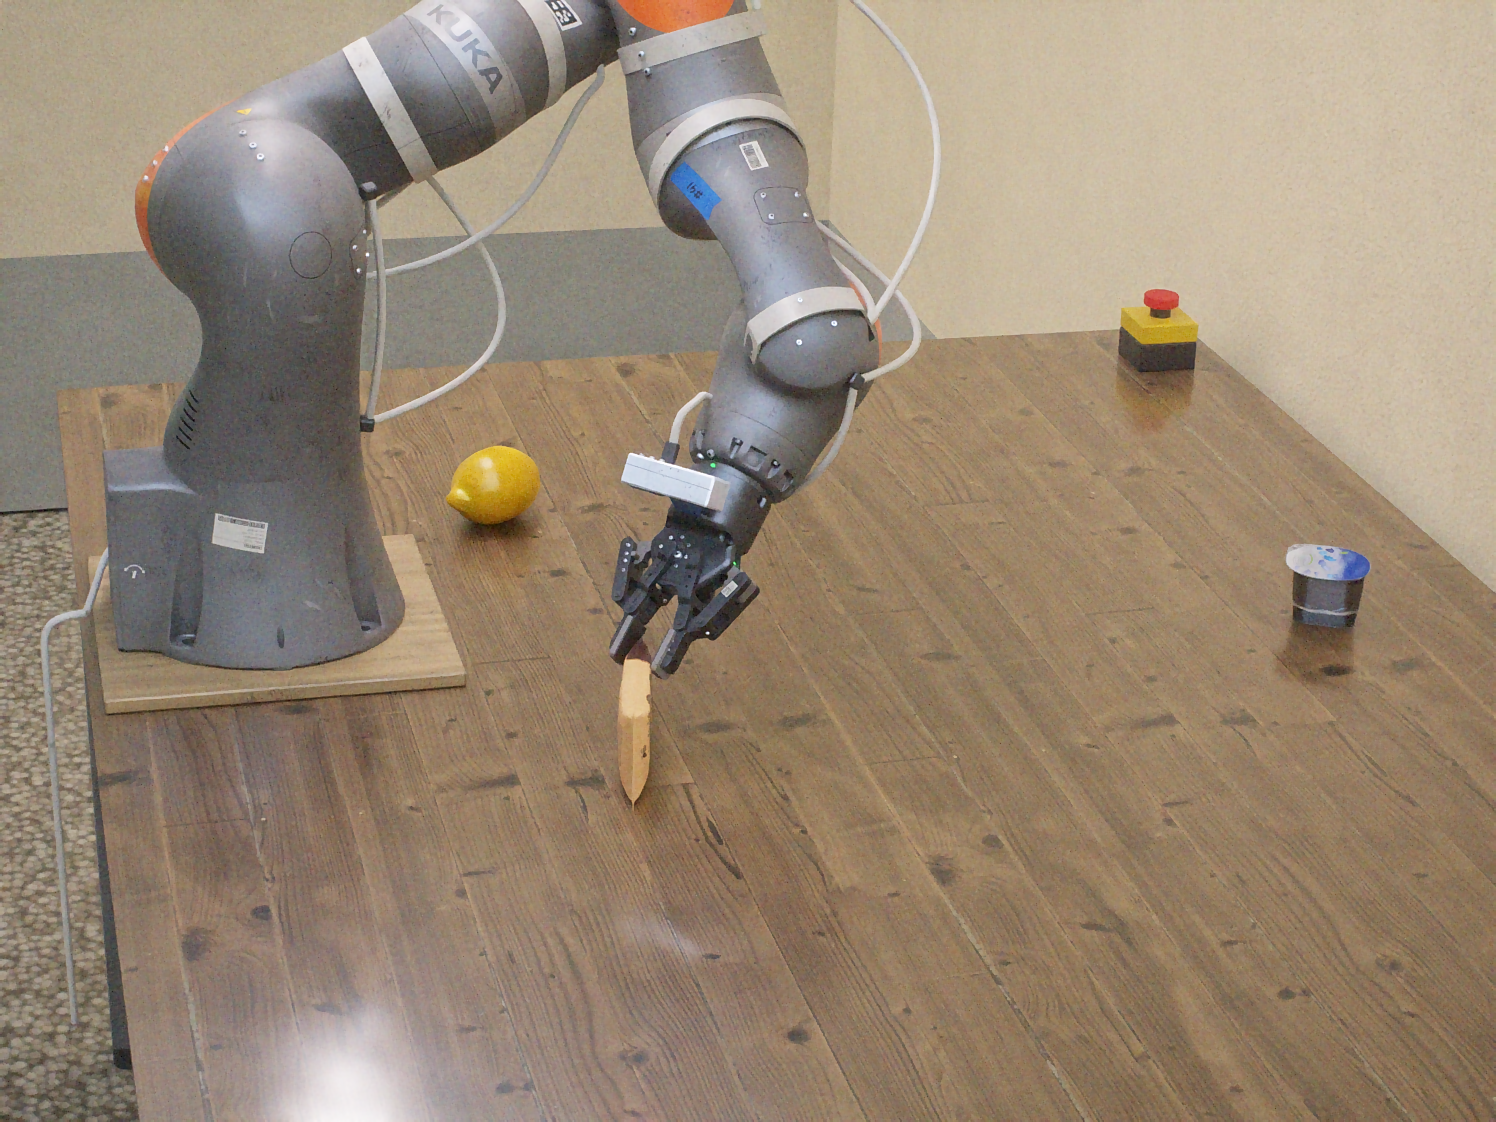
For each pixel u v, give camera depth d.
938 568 2.732
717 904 2.147
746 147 2.419
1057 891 2.182
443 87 2.402
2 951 3.617
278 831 2.222
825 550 2.762
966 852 2.233
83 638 2.524
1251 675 2.541
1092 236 3.821
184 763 2.318
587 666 2.511
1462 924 2.152
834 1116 1.899
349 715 2.408
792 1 4.897
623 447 2.989
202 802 2.260
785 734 2.406
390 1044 1.957
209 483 2.423
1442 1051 1.990
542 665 2.510
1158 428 3.095
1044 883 2.192
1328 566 2.633
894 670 2.526
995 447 3.026
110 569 2.515
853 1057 1.964
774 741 2.394
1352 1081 1.953
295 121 2.413
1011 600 2.671
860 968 2.071
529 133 4.873
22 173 4.681
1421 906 2.176
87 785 4.033
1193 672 2.542
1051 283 3.988
